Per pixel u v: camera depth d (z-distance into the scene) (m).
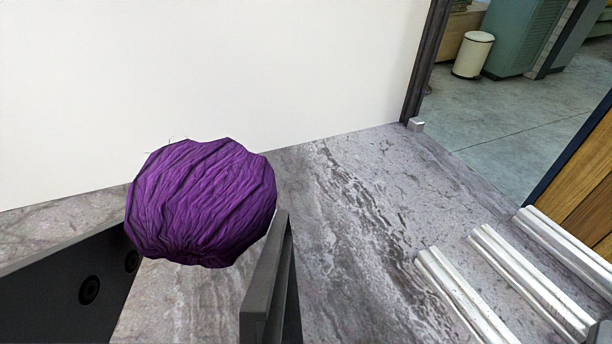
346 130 0.445
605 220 0.836
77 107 0.279
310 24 0.321
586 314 0.228
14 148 0.279
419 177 0.376
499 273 0.272
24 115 0.266
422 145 0.431
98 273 0.088
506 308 0.249
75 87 0.268
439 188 0.361
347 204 0.336
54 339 0.073
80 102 0.277
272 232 0.092
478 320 0.221
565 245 0.278
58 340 0.074
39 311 0.069
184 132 0.340
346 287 0.259
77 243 0.080
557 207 0.946
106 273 0.092
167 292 0.250
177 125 0.331
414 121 0.448
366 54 0.375
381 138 0.441
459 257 0.287
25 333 0.065
